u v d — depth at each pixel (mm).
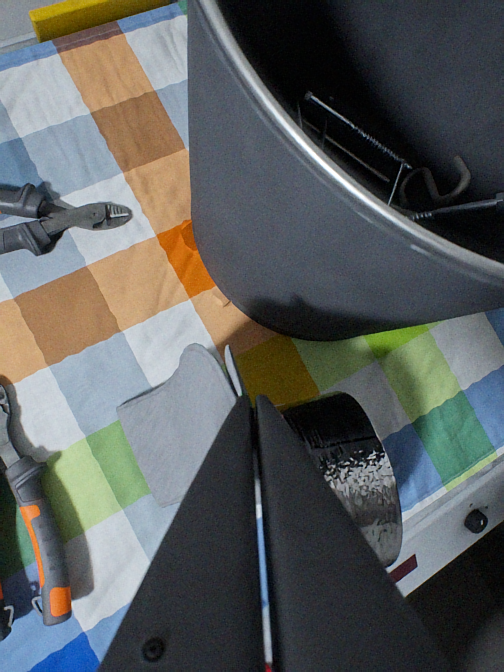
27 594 338
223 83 167
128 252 395
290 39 363
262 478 134
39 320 371
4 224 378
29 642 334
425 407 428
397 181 427
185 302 398
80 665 338
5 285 370
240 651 88
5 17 444
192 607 96
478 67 351
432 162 432
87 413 367
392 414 421
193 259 406
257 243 241
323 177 142
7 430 343
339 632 91
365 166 436
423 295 199
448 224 424
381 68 396
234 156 194
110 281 388
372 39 372
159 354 386
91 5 407
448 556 488
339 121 425
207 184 255
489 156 374
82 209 380
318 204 167
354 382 418
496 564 1463
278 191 181
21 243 360
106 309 384
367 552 108
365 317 264
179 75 432
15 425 355
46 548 322
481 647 1409
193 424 270
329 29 364
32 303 372
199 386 234
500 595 1449
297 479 129
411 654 88
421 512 425
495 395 446
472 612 1421
